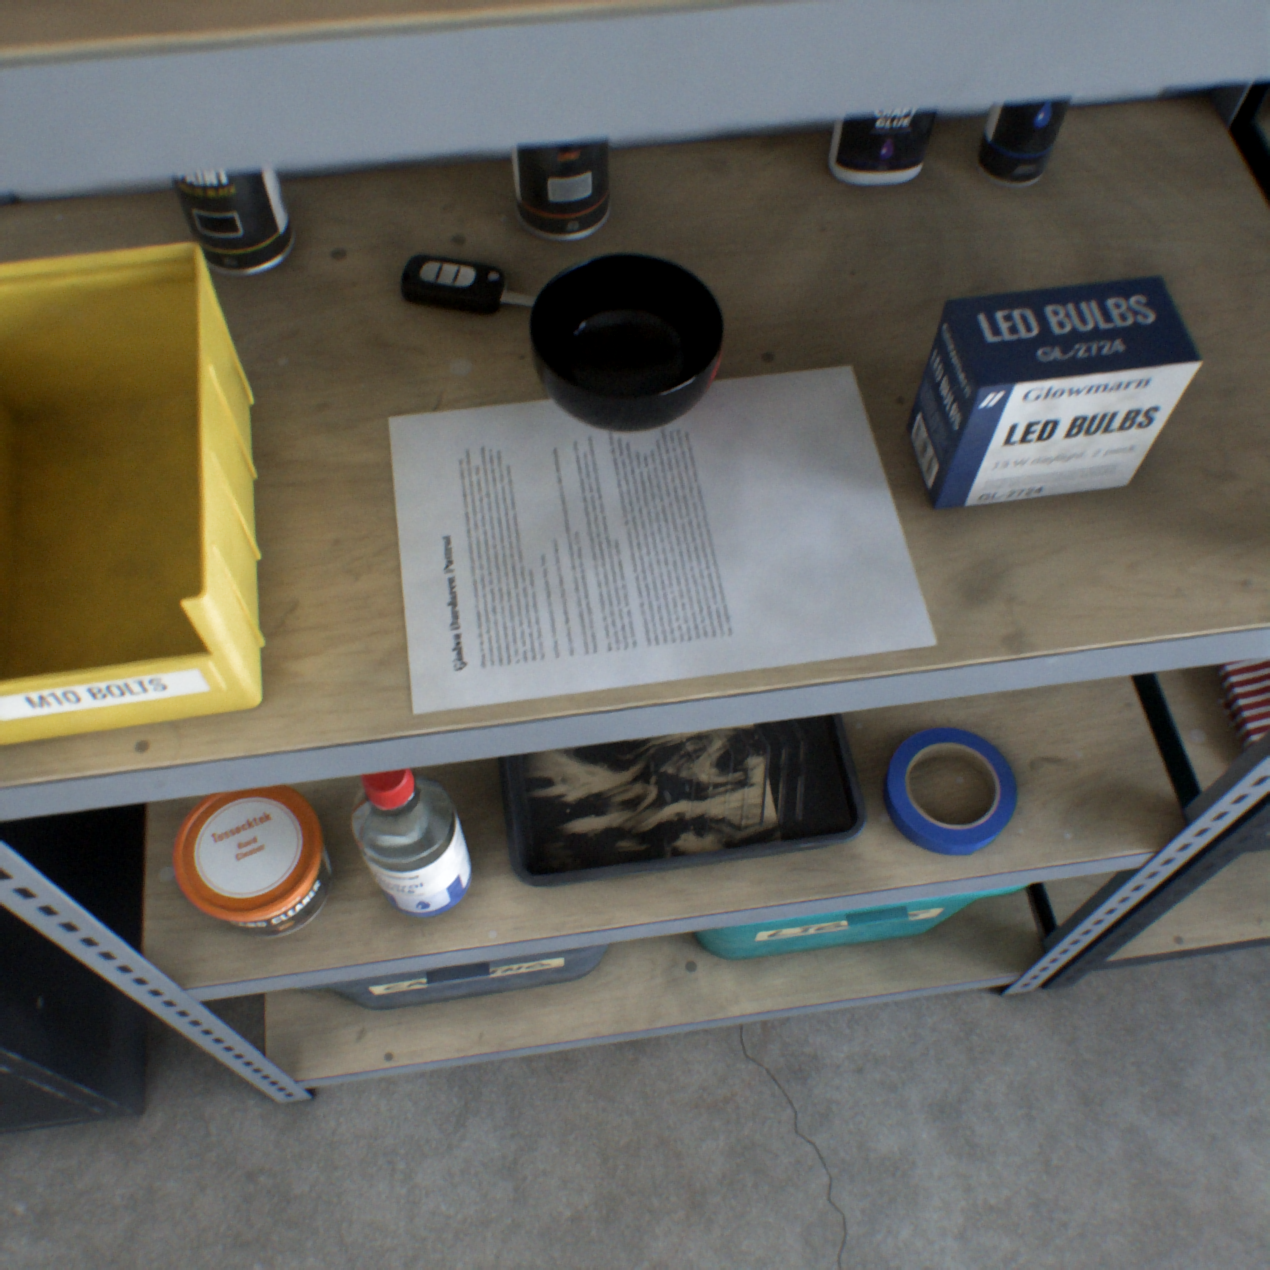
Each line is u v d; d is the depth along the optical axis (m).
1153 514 0.787
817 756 1.129
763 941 1.419
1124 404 0.720
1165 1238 1.469
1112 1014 1.591
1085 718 1.197
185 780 0.713
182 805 1.143
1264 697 1.184
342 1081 1.473
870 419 0.819
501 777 1.101
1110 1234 1.470
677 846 1.105
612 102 0.365
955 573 0.764
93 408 0.807
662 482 0.792
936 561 0.768
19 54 0.329
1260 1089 1.550
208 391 0.678
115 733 0.706
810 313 0.862
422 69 0.347
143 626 0.734
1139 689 1.252
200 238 0.851
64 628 0.733
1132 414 0.729
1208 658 0.775
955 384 0.718
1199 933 1.540
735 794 1.121
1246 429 0.820
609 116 0.369
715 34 0.351
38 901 0.834
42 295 0.717
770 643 0.739
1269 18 0.373
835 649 0.737
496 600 0.750
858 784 1.103
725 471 0.797
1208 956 1.627
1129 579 0.764
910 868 1.124
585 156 0.835
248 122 0.353
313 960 1.078
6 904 0.830
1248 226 0.907
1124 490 0.795
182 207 0.837
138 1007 1.531
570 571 0.760
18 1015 1.197
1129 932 1.387
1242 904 1.558
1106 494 0.794
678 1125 1.520
